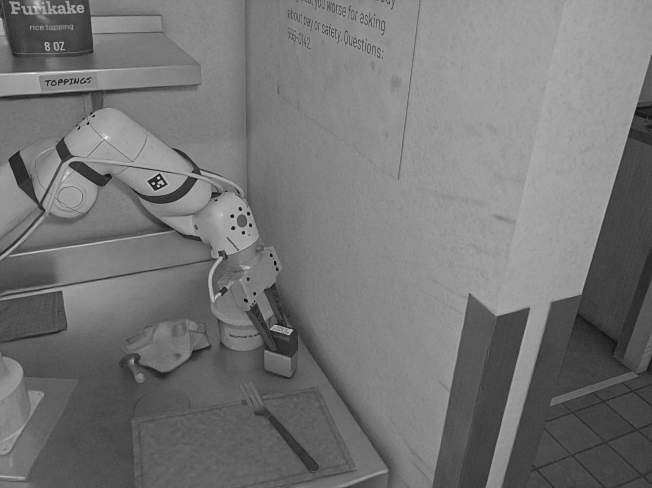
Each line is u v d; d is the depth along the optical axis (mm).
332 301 1040
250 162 1336
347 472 889
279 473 877
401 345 842
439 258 723
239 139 1330
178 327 1113
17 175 858
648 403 2384
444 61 655
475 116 623
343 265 975
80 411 969
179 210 888
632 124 2534
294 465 891
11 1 878
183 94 1236
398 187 783
